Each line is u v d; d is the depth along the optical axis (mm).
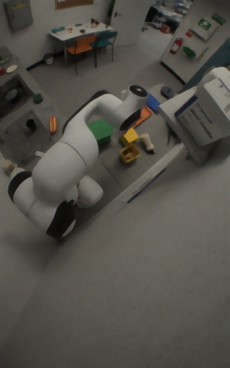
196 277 106
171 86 2387
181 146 941
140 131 1117
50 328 134
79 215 974
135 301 131
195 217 203
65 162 280
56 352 74
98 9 1250
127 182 1051
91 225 786
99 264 293
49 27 1252
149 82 2301
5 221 513
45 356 64
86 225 899
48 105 1028
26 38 1205
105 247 366
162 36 2805
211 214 174
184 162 537
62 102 1989
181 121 344
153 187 575
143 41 2554
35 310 212
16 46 1229
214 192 212
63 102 1991
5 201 621
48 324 147
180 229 209
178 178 435
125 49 2376
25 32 1067
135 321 99
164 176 595
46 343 95
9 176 866
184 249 161
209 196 216
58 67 2062
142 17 1519
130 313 115
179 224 223
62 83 2030
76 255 460
